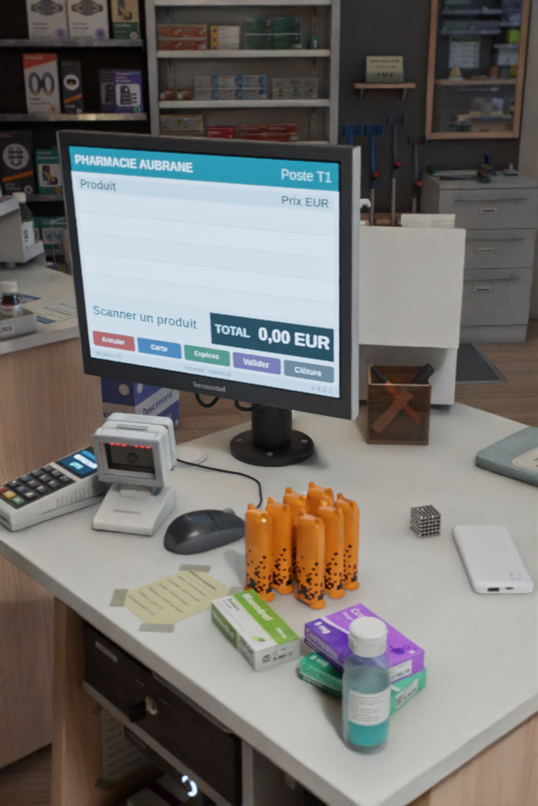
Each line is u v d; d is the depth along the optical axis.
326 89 5.216
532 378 4.865
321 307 1.244
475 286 5.245
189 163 1.251
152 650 1.054
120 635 1.098
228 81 5.054
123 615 1.114
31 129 5.210
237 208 1.245
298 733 0.932
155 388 4.103
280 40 5.008
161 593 1.154
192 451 1.514
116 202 1.320
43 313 2.218
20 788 2.326
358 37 5.191
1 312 2.068
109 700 1.421
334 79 5.051
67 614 1.419
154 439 1.260
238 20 5.104
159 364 1.386
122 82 4.904
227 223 1.259
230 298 1.297
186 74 5.176
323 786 0.882
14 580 2.224
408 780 0.876
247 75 5.052
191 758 1.281
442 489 1.401
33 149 5.245
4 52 5.075
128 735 1.426
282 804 1.238
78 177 1.332
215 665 1.028
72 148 1.320
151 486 1.292
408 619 1.104
